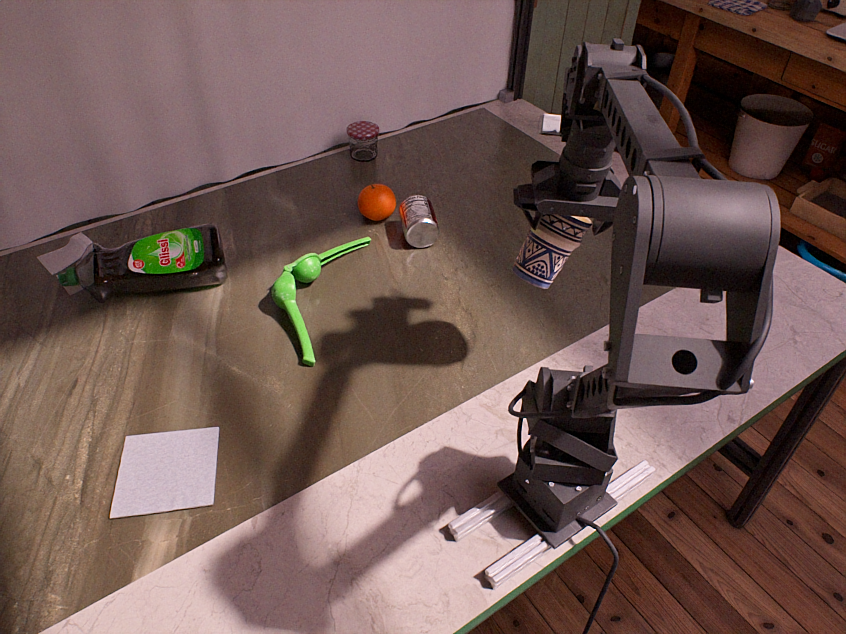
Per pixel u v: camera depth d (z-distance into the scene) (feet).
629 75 2.202
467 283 4.014
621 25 6.919
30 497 2.894
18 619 2.517
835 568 5.229
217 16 4.130
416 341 3.645
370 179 4.842
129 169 4.332
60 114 3.938
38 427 3.166
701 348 1.411
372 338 3.654
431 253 4.220
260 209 4.531
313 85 4.761
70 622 2.517
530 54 6.436
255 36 4.334
